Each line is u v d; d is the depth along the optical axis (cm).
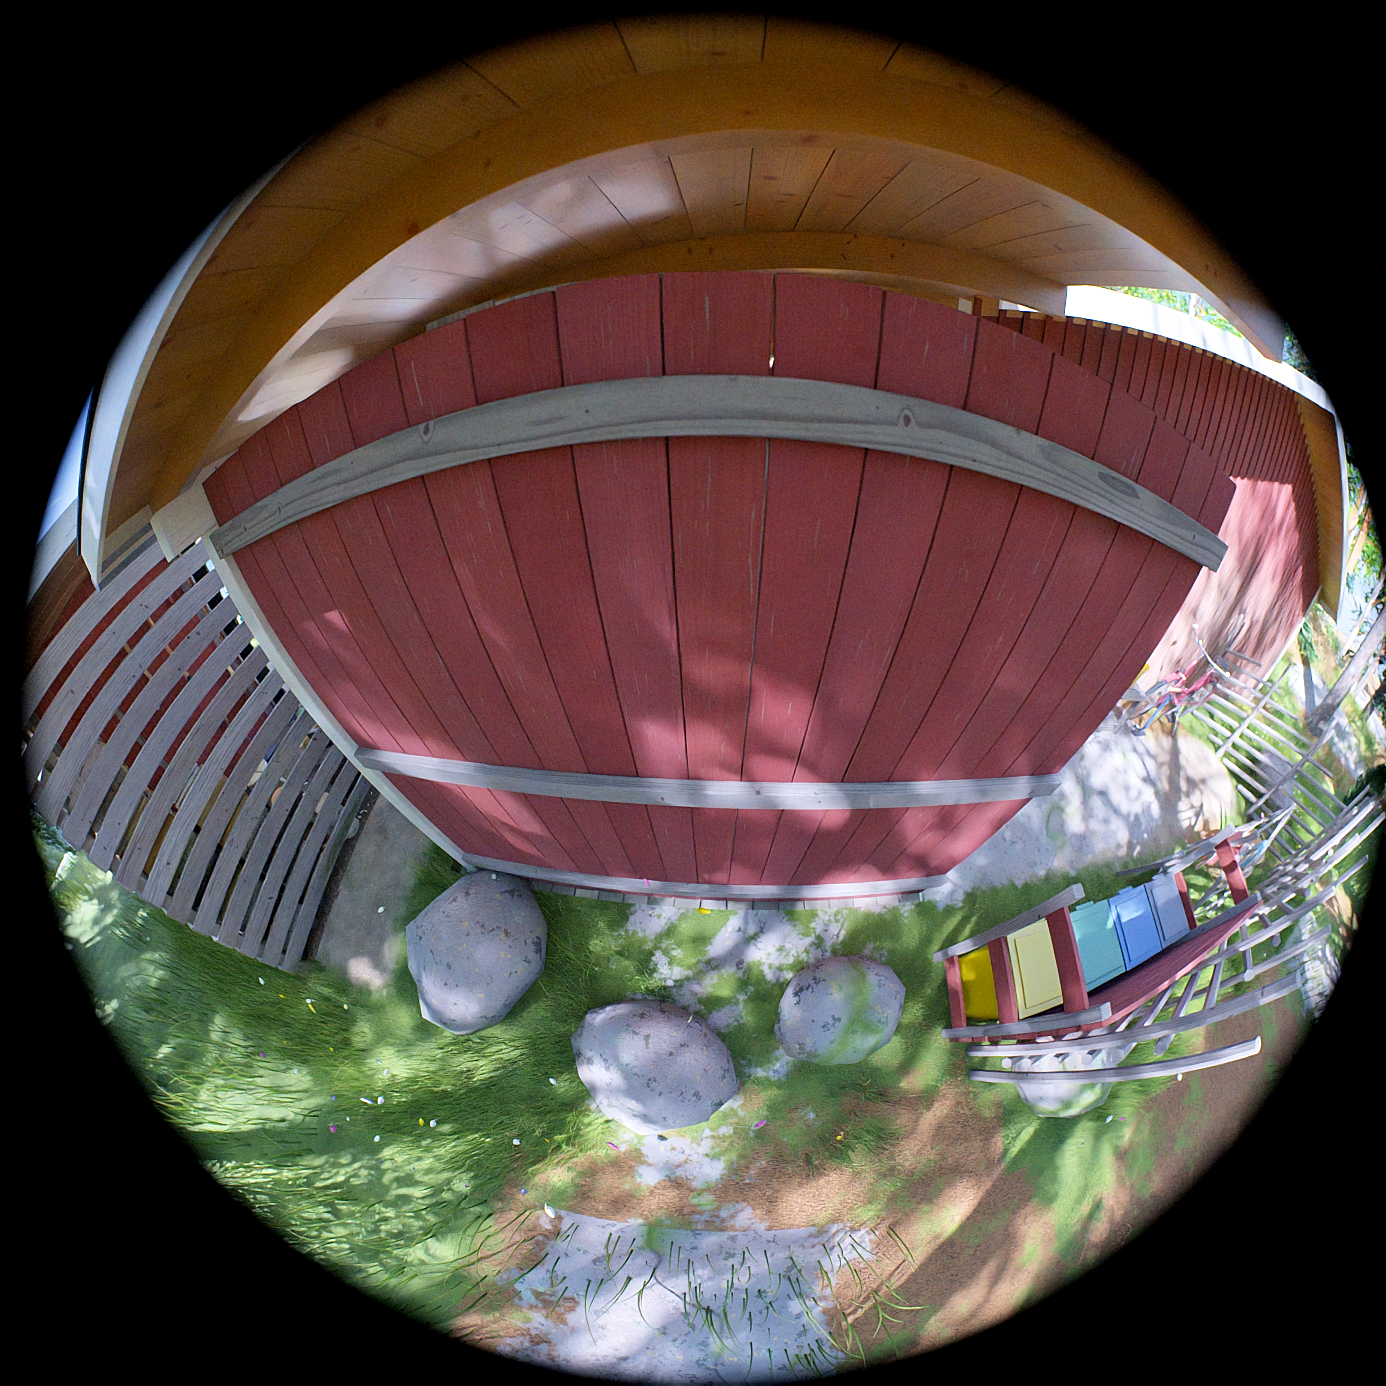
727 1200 72.3
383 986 122.4
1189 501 30.4
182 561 59.1
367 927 142.0
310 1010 99.0
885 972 126.9
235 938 73.7
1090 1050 53.5
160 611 99.7
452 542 51.0
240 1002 76.6
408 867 170.5
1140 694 198.3
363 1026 102.7
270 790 115.6
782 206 39.9
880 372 33.2
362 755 95.1
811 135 11.3
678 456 43.0
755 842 118.4
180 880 53.4
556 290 27.2
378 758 94.8
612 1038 105.6
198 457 24.8
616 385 33.8
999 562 48.6
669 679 70.3
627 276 26.7
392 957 134.3
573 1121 92.9
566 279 63.7
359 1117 64.7
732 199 37.0
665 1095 91.9
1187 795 174.8
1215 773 181.8
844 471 42.9
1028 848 174.7
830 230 50.9
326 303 18.2
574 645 65.5
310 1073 73.5
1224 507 27.1
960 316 25.8
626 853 132.5
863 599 56.3
